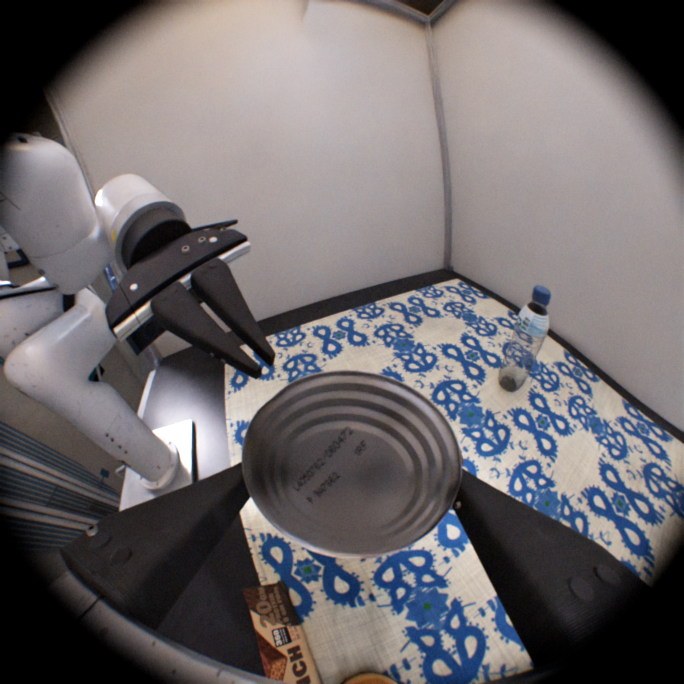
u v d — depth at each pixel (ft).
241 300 0.417
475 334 1.683
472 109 1.202
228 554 0.598
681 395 0.440
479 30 0.597
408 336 1.765
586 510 0.450
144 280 0.331
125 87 0.506
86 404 0.476
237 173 1.403
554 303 1.474
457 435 1.051
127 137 0.726
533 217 1.355
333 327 1.973
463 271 2.571
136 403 3.798
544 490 0.633
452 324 1.823
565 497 0.551
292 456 0.222
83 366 0.494
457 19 0.629
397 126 1.583
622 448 0.564
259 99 1.039
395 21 0.767
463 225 2.253
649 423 0.566
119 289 0.295
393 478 0.205
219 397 1.449
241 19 0.523
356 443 0.216
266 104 1.094
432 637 0.288
